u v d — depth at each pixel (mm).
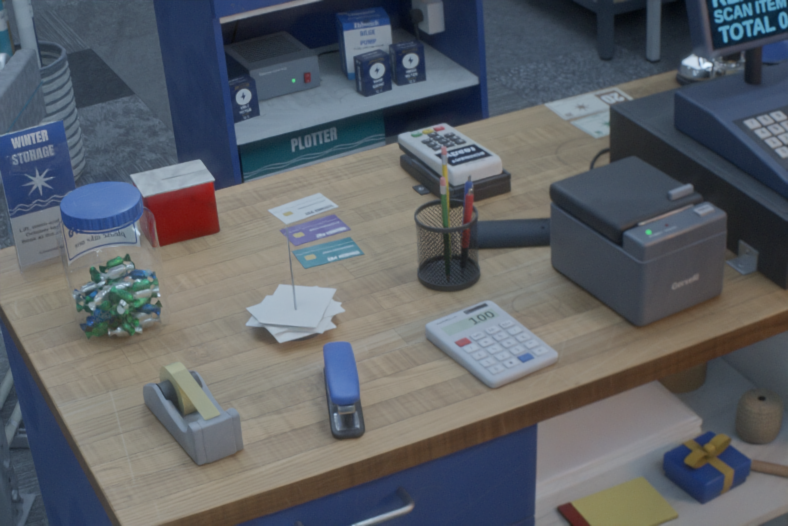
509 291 1891
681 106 1966
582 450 2188
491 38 4911
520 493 1782
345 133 3821
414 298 1908
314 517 1688
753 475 2111
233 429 1663
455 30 3661
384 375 1771
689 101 1944
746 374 2324
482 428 1676
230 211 2179
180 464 1678
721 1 1871
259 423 1724
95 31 5437
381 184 2189
